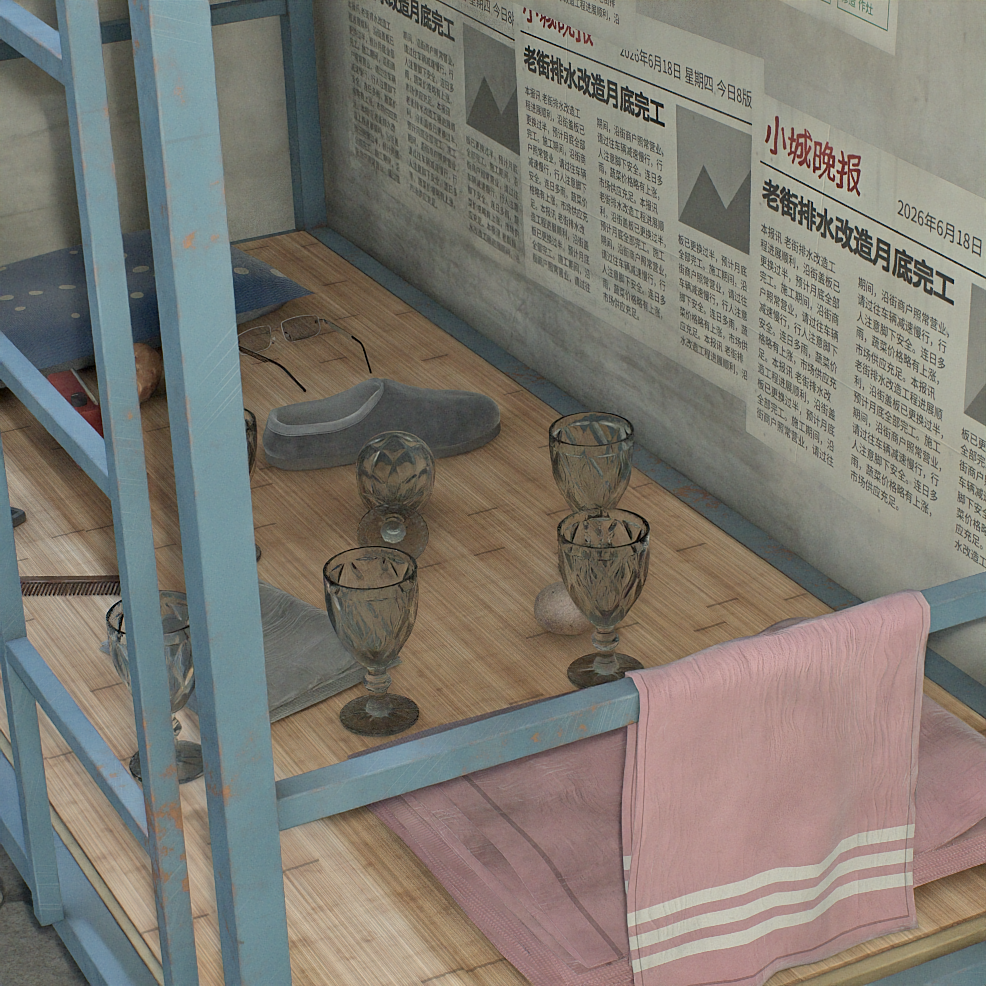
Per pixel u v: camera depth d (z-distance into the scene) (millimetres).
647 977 1854
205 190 1444
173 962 1739
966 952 2028
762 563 2622
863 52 2368
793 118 2498
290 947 2048
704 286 2732
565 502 2768
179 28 1400
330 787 1652
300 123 3538
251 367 3142
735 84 2581
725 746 1795
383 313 3290
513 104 3043
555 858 2087
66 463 2906
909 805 1898
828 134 2449
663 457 2909
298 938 2059
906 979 1999
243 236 3648
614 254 2899
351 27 3427
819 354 2555
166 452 2923
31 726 2014
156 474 2870
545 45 2933
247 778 1611
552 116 2959
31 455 2929
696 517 2723
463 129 3184
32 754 2024
